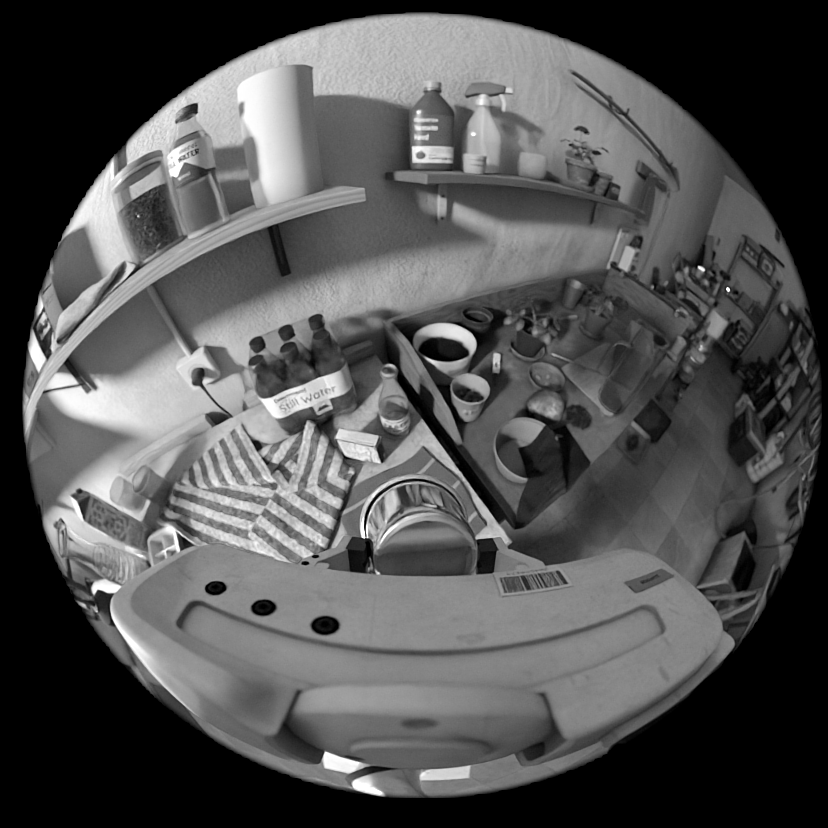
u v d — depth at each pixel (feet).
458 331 2.386
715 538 3.233
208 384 1.761
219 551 0.259
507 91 0.802
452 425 1.955
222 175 0.835
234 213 0.994
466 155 1.095
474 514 1.532
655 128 1.317
